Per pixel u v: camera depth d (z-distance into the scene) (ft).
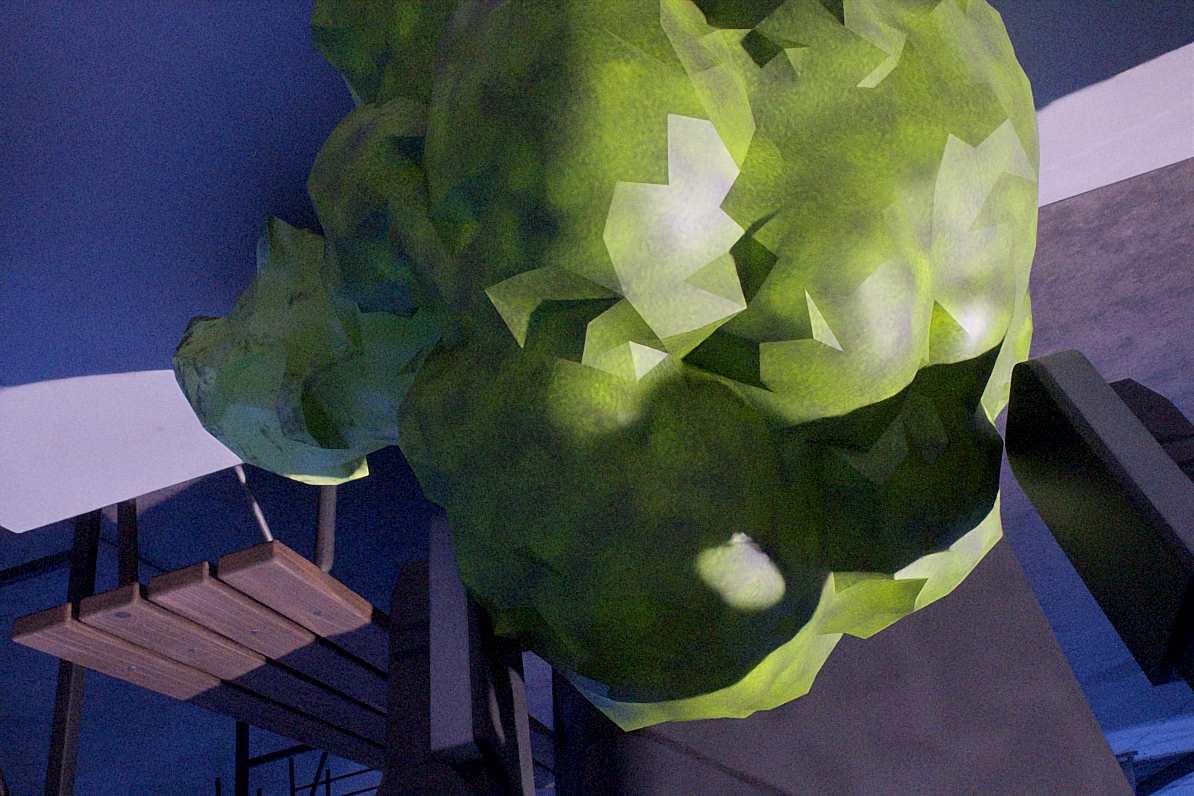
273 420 0.676
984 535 0.436
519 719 0.409
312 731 5.148
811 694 3.121
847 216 0.351
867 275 0.349
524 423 0.350
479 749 0.352
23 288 0.785
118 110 0.660
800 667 0.445
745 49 0.364
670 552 0.347
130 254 0.772
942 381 0.403
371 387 0.620
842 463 0.400
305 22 0.627
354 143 0.396
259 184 0.733
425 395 0.373
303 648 4.110
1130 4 0.735
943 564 0.426
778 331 0.354
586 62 0.327
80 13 0.599
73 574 4.639
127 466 1.027
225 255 0.789
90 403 0.925
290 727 5.018
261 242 0.667
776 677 0.417
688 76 0.333
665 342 0.352
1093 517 0.380
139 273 0.791
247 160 0.712
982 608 3.342
